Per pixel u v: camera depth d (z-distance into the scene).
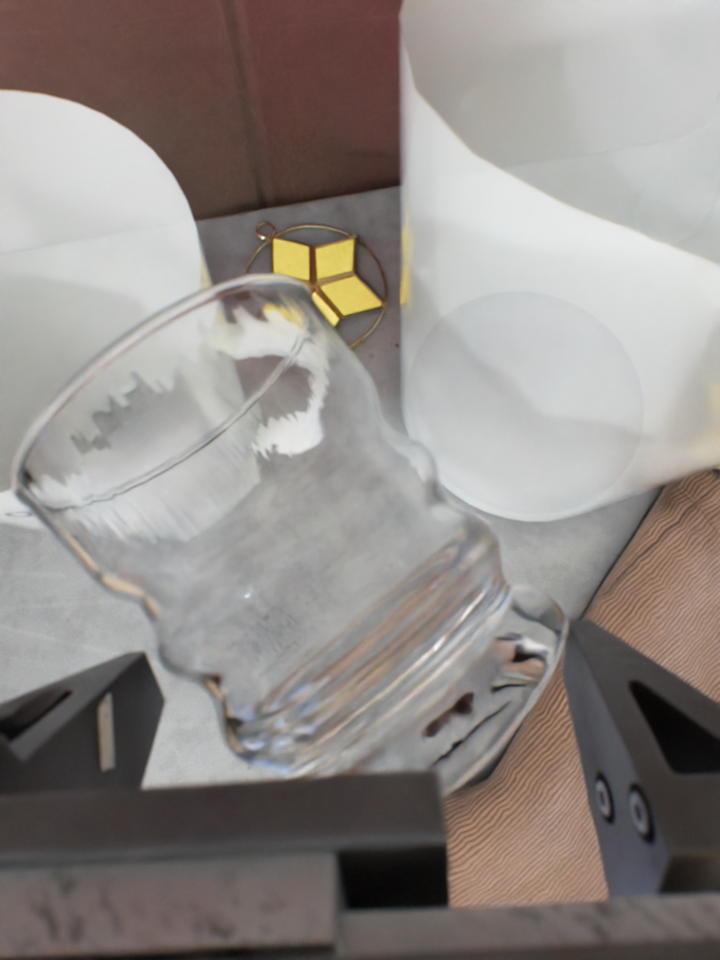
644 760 0.092
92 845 0.064
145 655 0.123
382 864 0.065
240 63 0.313
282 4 0.289
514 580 0.351
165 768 0.323
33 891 0.063
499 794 0.302
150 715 0.123
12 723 0.098
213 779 0.322
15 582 0.343
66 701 0.100
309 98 0.343
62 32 0.279
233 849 0.063
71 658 0.334
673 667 0.327
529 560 0.354
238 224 0.401
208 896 0.061
